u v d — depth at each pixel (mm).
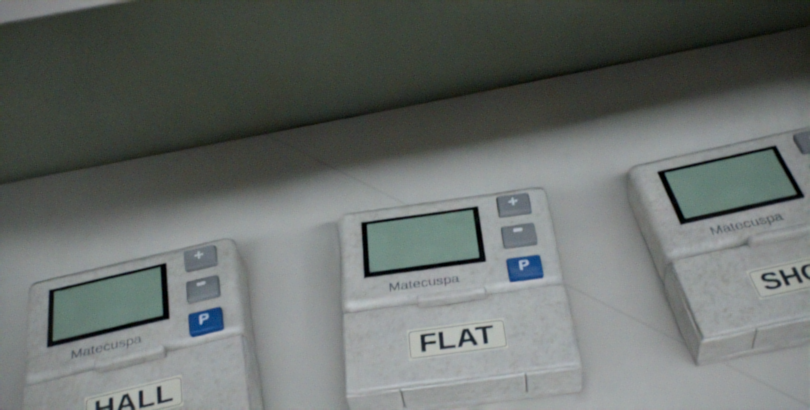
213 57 553
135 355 472
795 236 469
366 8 542
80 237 565
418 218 506
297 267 533
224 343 478
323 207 556
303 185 567
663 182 500
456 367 453
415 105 594
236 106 583
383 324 472
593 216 528
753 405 454
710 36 592
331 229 546
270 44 552
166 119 583
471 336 462
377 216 512
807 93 560
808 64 572
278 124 598
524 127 572
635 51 593
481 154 564
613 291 499
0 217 582
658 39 588
